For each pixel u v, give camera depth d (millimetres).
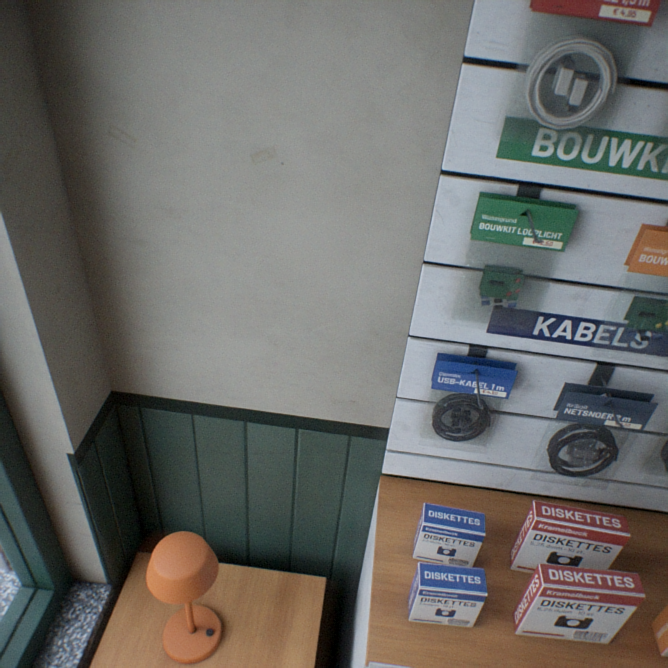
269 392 1060
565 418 904
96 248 902
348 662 1397
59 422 931
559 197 751
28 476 1001
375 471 1170
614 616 886
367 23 679
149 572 1007
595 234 777
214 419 1117
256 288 922
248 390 1061
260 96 740
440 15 667
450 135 715
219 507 1290
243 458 1181
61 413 917
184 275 919
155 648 1166
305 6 674
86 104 766
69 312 899
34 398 902
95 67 736
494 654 911
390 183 796
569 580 855
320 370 1016
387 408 1058
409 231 838
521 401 972
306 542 1345
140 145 794
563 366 919
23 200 745
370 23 679
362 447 1130
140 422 1143
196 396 1083
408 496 1119
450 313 876
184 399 1090
